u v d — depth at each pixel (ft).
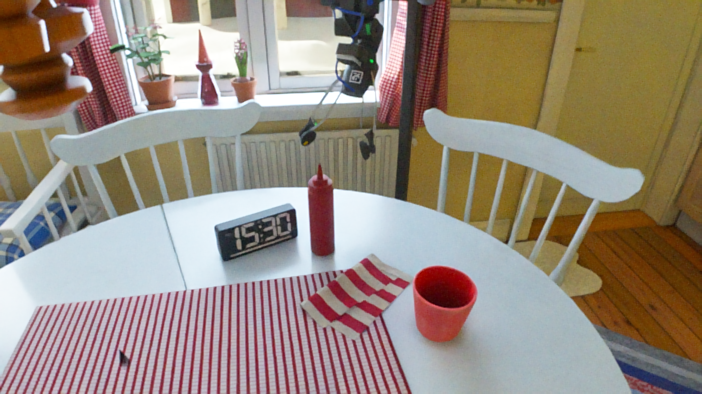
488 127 3.721
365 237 3.123
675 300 5.784
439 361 2.154
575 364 2.108
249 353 2.190
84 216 5.078
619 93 6.583
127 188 5.773
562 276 3.475
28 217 3.708
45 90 1.050
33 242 4.162
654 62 6.366
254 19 5.022
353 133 5.589
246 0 4.954
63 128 5.205
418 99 5.190
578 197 7.599
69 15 0.989
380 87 5.121
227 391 1.984
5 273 2.686
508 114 5.950
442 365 2.132
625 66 6.344
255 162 5.599
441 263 2.859
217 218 3.336
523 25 5.307
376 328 2.348
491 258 2.902
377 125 5.785
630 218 7.703
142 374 2.047
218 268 2.802
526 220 6.933
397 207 3.491
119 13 4.651
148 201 5.923
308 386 2.020
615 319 5.518
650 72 6.451
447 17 4.787
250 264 2.843
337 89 5.617
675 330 5.282
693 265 6.481
